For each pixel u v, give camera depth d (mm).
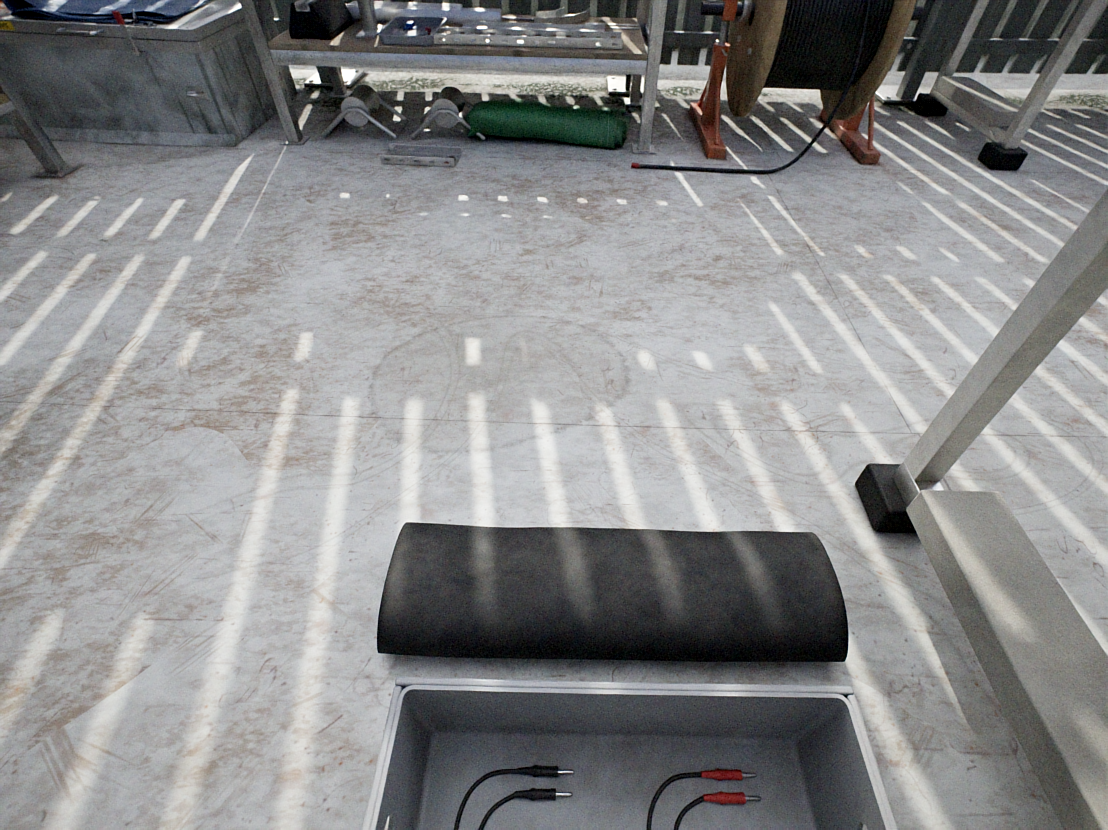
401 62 1725
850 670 717
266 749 640
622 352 1156
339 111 2141
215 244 1425
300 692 683
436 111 1875
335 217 1540
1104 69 2348
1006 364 643
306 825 592
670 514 881
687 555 740
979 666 725
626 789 612
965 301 1322
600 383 1089
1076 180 1834
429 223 1525
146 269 1336
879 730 669
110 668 698
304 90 2311
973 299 1329
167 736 647
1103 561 839
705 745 644
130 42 1661
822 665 721
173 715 662
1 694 676
